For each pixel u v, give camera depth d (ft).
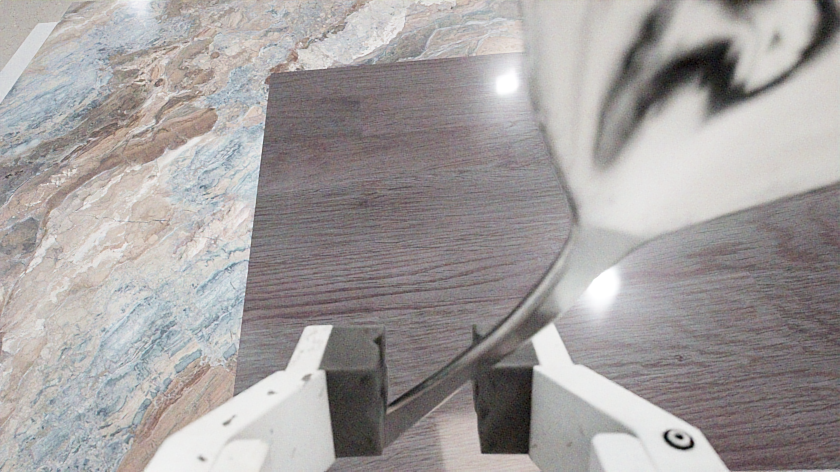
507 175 1.471
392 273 1.248
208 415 0.228
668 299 1.182
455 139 1.583
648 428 0.209
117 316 1.185
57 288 1.242
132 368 1.097
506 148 1.550
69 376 1.088
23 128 1.674
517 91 1.747
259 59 1.926
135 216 1.397
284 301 1.201
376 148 1.563
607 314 1.159
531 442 0.277
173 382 1.074
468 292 1.207
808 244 1.280
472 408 1.022
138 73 1.881
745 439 0.970
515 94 1.736
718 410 1.008
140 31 2.094
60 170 1.531
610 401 0.229
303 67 1.882
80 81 1.854
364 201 1.414
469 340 1.123
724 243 1.288
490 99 1.720
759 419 0.995
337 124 1.647
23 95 1.803
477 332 0.297
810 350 1.089
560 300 0.182
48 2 8.282
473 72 1.831
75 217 1.400
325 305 1.191
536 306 0.185
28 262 1.298
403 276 1.241
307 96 1.755
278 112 1.697
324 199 1.422
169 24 2.128
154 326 1.166
